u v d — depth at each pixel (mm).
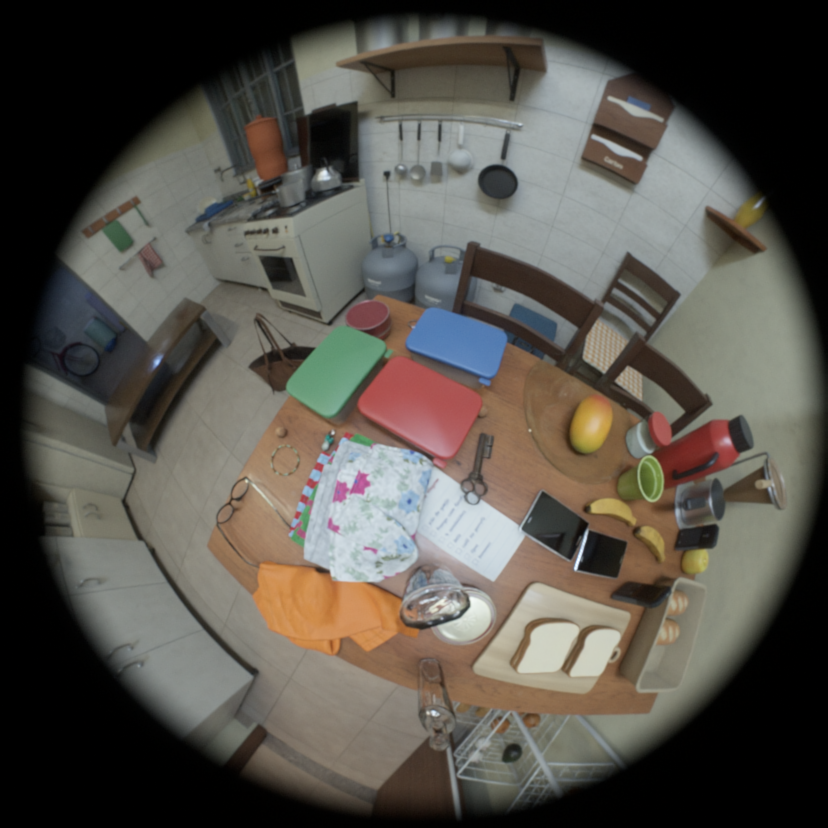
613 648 223
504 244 1113
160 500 959
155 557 776
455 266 1110
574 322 521
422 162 812
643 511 380
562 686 215
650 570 317
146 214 665
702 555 255
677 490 389
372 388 402
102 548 400
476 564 355
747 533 193
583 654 230
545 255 1042
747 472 251
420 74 337
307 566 340
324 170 755
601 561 336
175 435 1170
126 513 842
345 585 328
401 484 363
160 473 1038
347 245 1215
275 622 262
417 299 1365
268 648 705
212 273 1726
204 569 841
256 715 446
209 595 775
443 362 435
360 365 420
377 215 1245
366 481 351
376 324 485
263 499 381
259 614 795
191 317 1066
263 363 1211
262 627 761
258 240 918
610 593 310
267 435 433
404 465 386
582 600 302
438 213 1101
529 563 353
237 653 640
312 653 739
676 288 666
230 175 986
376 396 396
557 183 647
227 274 1631
